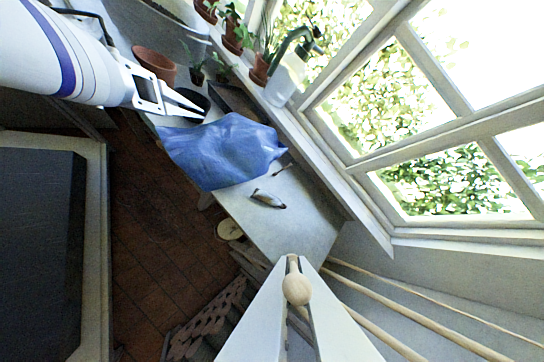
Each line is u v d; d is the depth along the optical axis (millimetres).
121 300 635
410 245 516
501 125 287
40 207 492
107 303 539
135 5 316
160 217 853
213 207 1068
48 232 478
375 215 594
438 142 357
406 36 327
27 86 113
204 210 1020
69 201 535
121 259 689
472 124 309
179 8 443
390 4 292
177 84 414
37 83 112
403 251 546
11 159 502
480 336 402
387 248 526
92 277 540
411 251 524
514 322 399
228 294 773
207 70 535
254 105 532
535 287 355
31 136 613
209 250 923
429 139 366
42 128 736
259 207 382
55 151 573
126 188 823
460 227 461
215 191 330
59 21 108
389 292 618
